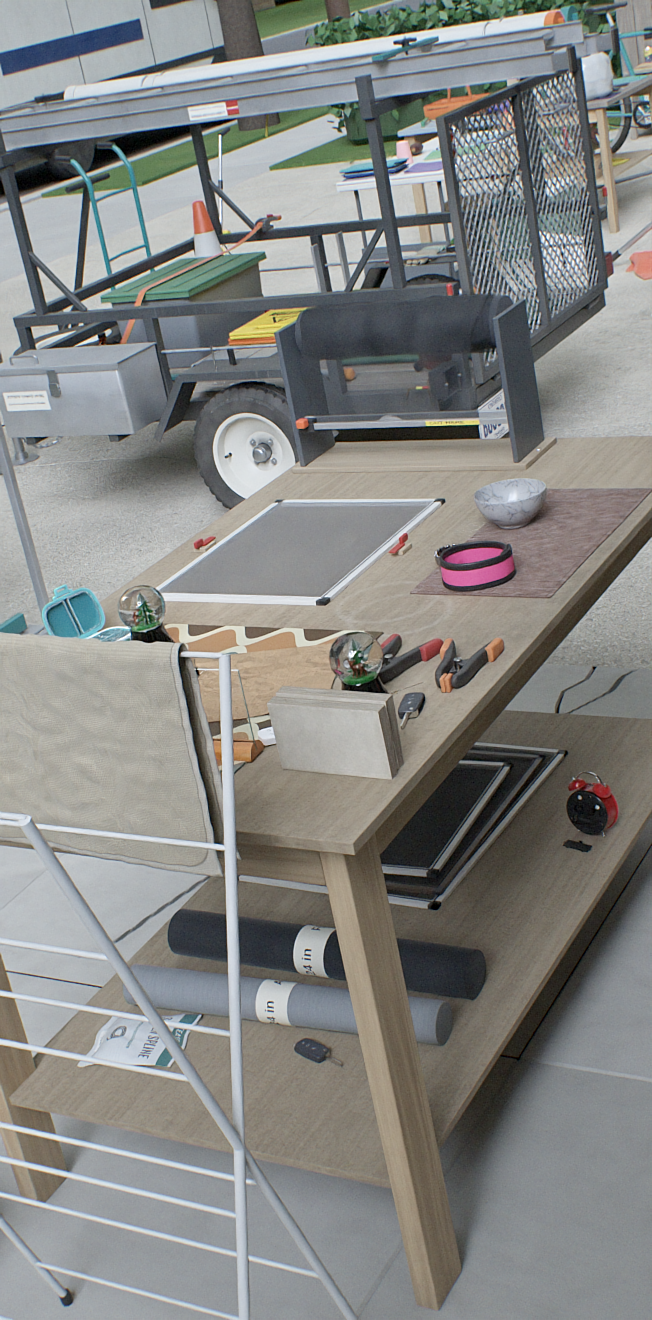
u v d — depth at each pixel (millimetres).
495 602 2801
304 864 2284
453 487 3388
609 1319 2487
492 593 2833
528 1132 2891
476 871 3242
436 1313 2558
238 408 5939
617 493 3171
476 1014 2829
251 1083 2769
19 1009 3525
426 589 2904
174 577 3177
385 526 3248
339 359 5857
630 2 13112
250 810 2290
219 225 7330
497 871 3229
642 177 11403
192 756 2005
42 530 6567
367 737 2280
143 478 6971
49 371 6100
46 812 2172
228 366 5927
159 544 6149
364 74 5514
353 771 2321
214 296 6593
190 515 6398
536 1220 2698
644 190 10940
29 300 11381
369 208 12317
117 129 6005
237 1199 2014
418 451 3613
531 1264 2614
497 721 3811
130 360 6023
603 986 3230
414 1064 2452
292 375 3601
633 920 3414
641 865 3595
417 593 2896
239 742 2431
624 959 3298
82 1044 2957
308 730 2326
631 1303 2507
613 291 8499
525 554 2969
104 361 6002
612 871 3157
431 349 3466
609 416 6577
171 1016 2964
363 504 3382
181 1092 2781
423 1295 2559
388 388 5844
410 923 3119
